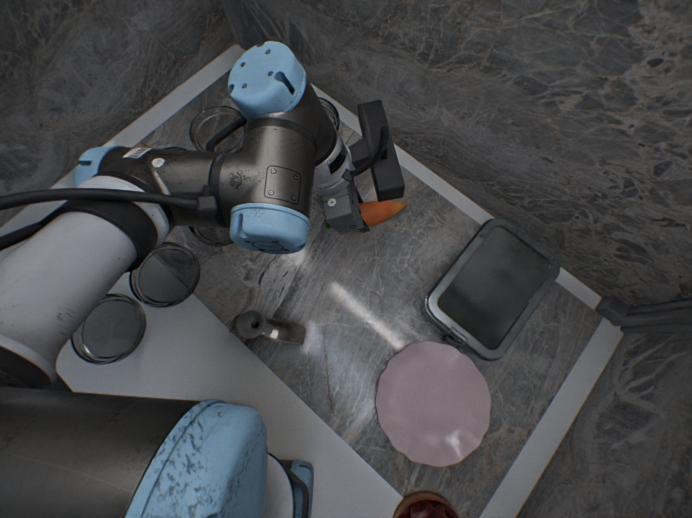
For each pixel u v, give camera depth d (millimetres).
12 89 415
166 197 203
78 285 162
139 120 579
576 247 458
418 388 449
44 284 149
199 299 486
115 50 480
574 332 484
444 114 440
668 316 399
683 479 287
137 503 72
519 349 475
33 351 133
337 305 488
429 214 534
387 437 438
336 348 470
